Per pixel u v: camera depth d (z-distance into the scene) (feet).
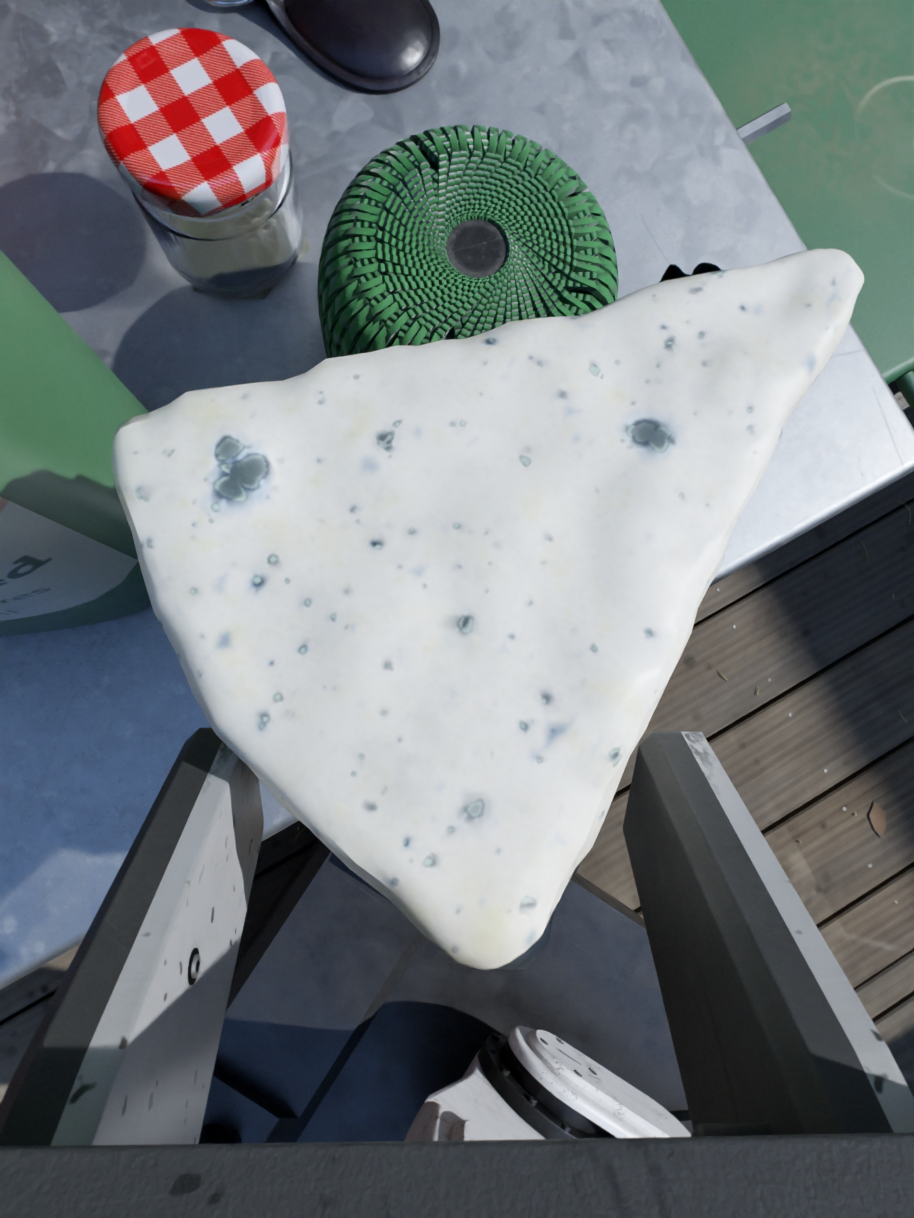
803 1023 0.220
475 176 0.576
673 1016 0.306
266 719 0.297
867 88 1.692
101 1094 0.196
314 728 0.295
